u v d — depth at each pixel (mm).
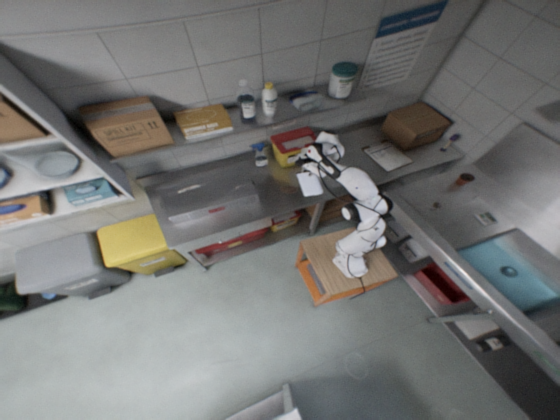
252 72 1490
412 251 2298
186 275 2549
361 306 2416
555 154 1657
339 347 2256
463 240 1771
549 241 1775
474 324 2181
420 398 2110
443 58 1950
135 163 1769
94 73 1247
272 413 1862
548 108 1463
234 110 1621
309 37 1443
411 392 2125
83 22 1099
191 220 1835
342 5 1376
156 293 2467
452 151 2160
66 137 1194
